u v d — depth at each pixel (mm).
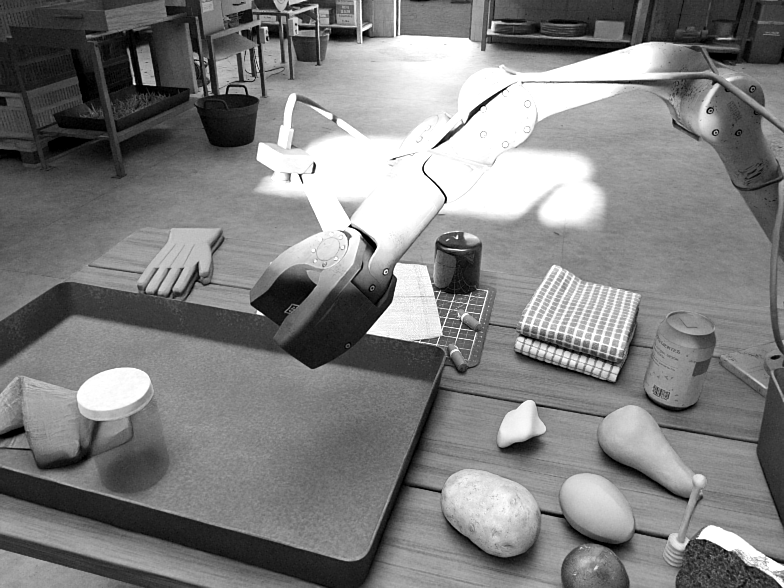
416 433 703
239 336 919
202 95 5572
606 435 715
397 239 620
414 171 621
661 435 705
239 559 615
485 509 599
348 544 637
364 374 874
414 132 644
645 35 7583
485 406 823
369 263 610
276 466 727
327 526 656
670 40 7402
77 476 712
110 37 4463
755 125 635
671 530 658
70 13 3621
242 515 667
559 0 7700
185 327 942
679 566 620
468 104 571
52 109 4047
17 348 904
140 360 899
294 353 608
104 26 3606
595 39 7196
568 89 614
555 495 697
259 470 721
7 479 660
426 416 776
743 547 536
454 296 1058
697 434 781
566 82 613
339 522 660
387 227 614
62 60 4073
